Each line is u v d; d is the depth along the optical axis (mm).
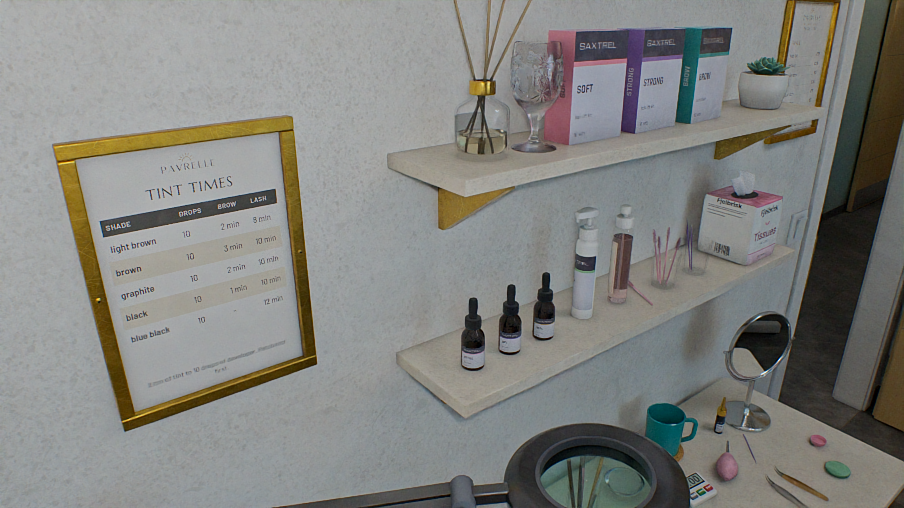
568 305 1065
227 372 757
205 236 690
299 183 749
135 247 647
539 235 1041
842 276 4089
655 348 1395
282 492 873
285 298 776
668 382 1483
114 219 627
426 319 942
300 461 876
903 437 2543
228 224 703
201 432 767
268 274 752
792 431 1424
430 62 810
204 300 712
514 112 925
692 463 1329
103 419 687
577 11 942
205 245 693
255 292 748
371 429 941
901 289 2493
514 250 1015
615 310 1047
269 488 857
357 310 859
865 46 4696
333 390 875
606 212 1134
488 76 875
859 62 4710
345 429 910
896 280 2486
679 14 1094
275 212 733
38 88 559
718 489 1255
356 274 840
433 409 1011
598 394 1305
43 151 576
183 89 637
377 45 757
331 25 714
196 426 761
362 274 846
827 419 2668
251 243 726
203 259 697
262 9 661
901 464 1310
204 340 726
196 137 644
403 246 874
